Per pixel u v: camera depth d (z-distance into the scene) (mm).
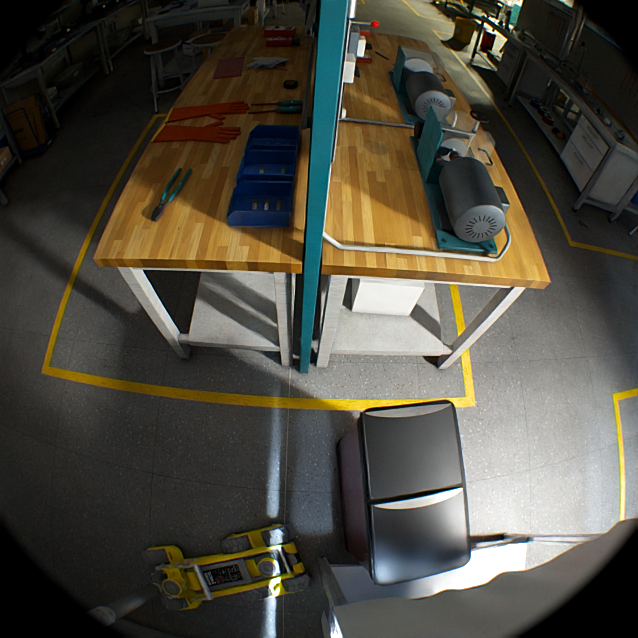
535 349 1783
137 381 1568
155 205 999
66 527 1112
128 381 1561
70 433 1378
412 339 1537
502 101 3391
